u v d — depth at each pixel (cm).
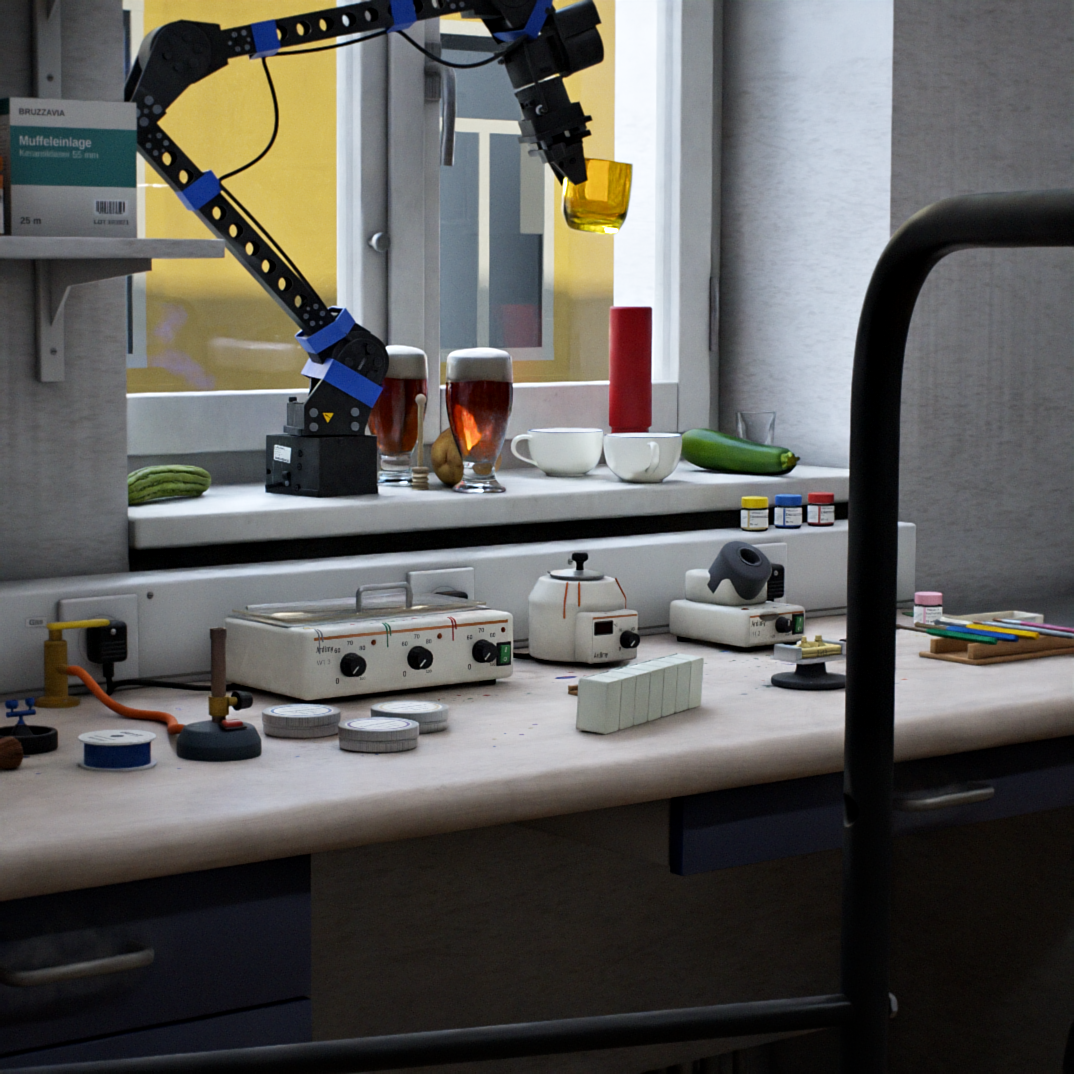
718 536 306.2
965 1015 316.0
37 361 260.3
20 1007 192.2
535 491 301.8
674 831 232.1
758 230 352.2
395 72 318.3
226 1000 203.2
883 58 332.0
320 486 291.7
